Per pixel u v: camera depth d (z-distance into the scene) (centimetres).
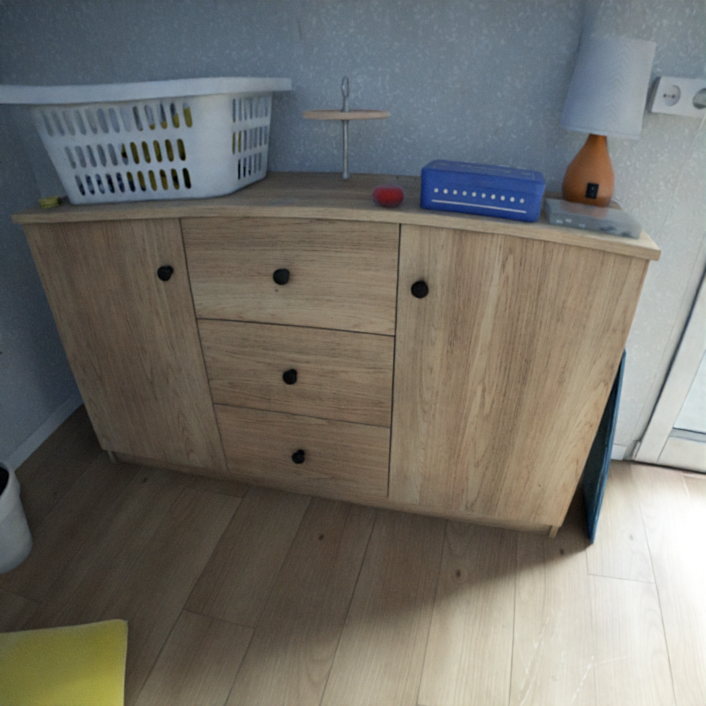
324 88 104.8
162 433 133.4
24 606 108.2
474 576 122.5
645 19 84.4
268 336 106.5
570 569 124.4
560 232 79.1
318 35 97.1
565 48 90.1
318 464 128.7
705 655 104.2
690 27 83.9
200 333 109.3
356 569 123.4
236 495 141.3
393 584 120.3
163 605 112.4
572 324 90.8
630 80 78.9
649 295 122.2
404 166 114.7
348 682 100.7
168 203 92.2
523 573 123.4
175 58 104.6
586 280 84.6
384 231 86.7
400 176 112.7
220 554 125.1
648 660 104.0
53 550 122.3
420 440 117.0
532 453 112.7
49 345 153.3
